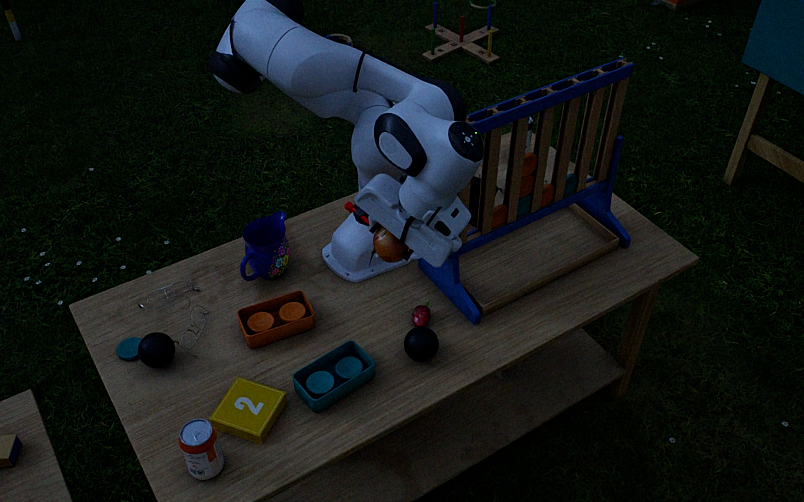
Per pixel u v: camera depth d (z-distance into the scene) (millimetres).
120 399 1537
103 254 2702
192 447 1335
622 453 2147
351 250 1767
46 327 2455
